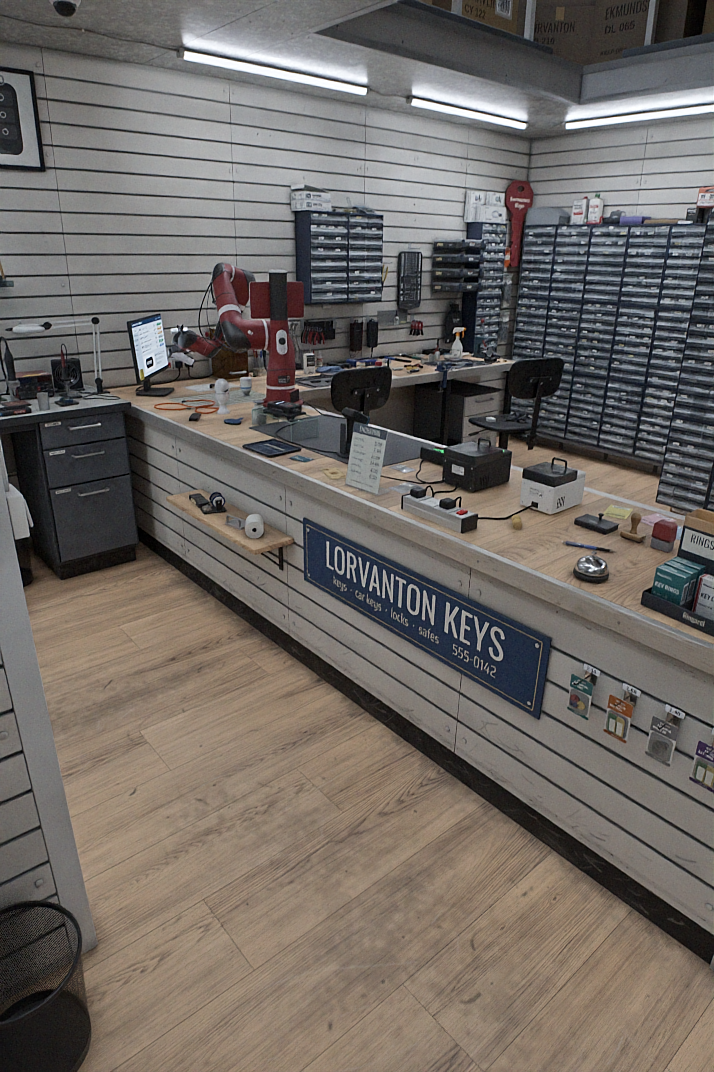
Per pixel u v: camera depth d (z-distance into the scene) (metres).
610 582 1.607
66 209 3.324
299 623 2.640
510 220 5.400
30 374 3.274
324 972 1.535
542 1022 1.435
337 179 4.282
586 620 1.597
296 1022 1.429
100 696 2.485
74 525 3.250
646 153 4.669
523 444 5.918
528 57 3.681
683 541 1.521
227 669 2.665
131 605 3.129
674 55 3.597
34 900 1.371
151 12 2.594
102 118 3.301
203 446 2.838
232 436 2.811
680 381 3.879
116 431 3.247
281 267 4.214
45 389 3.287
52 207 3.280
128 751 2.214
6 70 2.971
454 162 4.871
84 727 2.321
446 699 2.063
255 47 3.049
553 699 1.733
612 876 1.725
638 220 4.699
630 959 1.570
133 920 1.646
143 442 3.449
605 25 3.983
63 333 3.495
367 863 1.821
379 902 1.709
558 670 1.698
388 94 3.931
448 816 1.981
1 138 3.046
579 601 1.557
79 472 3.189
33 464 3.191
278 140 3.942
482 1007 1.464
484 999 1.481
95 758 2.179
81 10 2.566
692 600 1.468
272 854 1.843
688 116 4.271
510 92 3.810
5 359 3.043
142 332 3.423
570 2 4.059
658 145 4.594
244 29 2.797
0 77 2.969
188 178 3.680
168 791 2.053
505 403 5.057
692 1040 1.397
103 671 2.634
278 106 3.877
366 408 3.777
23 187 3.173
